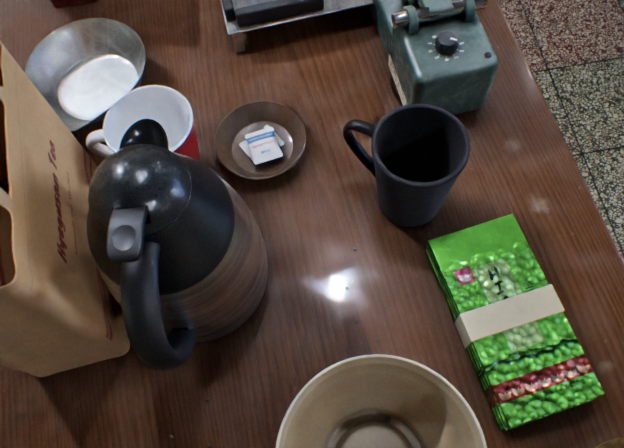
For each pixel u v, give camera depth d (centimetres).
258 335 60.6
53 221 49.2
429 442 53.5
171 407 58.2
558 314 56.6
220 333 58.1
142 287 42.3
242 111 69.6
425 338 59.6
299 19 72.4
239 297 53.9
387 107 71.0
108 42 75.1
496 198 65.4
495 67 62.2
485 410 56.5
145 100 63.0
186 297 48.9
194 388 58.8
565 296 60.5
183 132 66.7
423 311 60.7
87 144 62.7
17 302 42.5
